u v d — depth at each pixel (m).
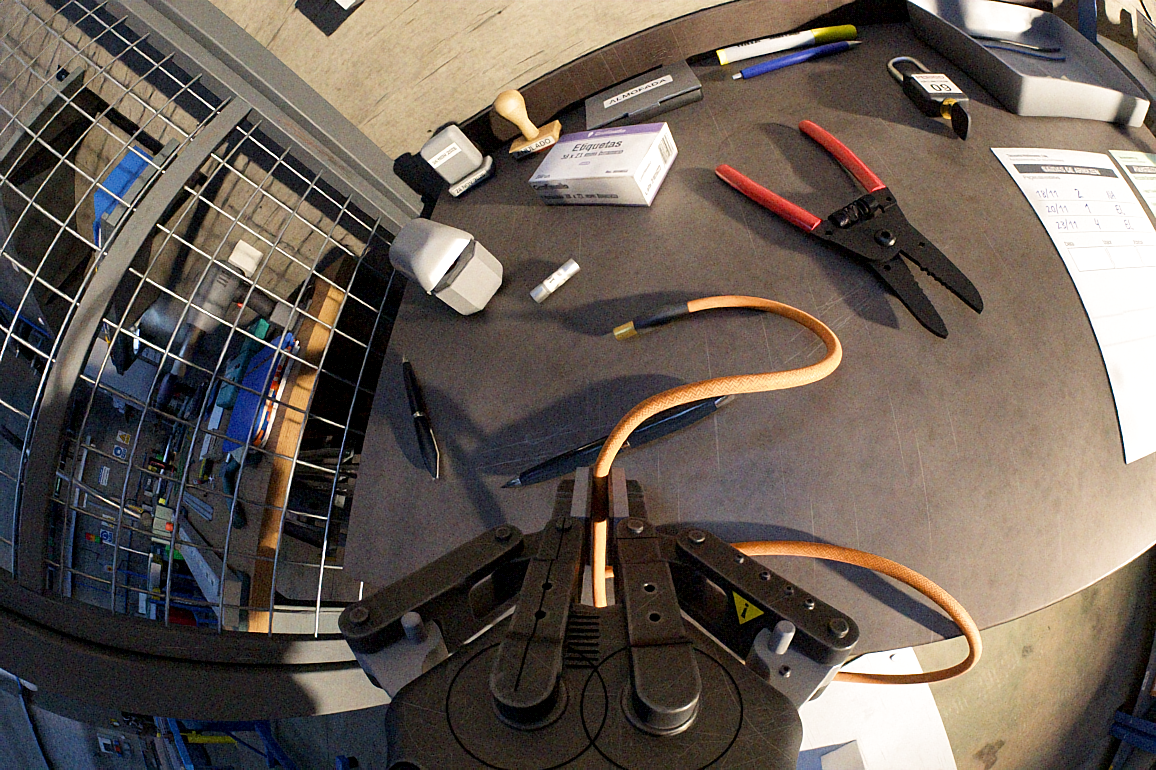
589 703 0.057
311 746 1.277
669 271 0.220
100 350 1.022
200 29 0.177
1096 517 0.052
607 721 0.053
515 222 0.326
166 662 0.139
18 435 1.436
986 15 0.112
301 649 0.251
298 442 0.316
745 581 0.084
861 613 0.107
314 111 0.330
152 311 0.844
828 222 0.170
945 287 0.131
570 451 0.194
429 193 0.547
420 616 0.077
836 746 0.520
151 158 0.355
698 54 0.296
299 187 0.510
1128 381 0.051
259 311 0.570
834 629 0.062
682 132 0.267
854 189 0.175
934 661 0.500
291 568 1.922
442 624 0.086
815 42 0.230
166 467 1.132
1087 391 0.071
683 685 0.053
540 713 0.052
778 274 0.183
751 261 0.194
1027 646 0.342
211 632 0.192
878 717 0.504
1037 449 0.085
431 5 0.284
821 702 0.602
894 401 0.132
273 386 0.533
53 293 0.401
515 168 0.375
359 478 0.298
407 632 0.074
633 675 0.057
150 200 0.186
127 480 0.166
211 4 0.175
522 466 0.218
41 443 0.097
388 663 0.068
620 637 0.073
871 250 0.150
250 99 0.264
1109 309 0.064
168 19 0.142
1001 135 0.121
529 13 0.301
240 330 0.279
